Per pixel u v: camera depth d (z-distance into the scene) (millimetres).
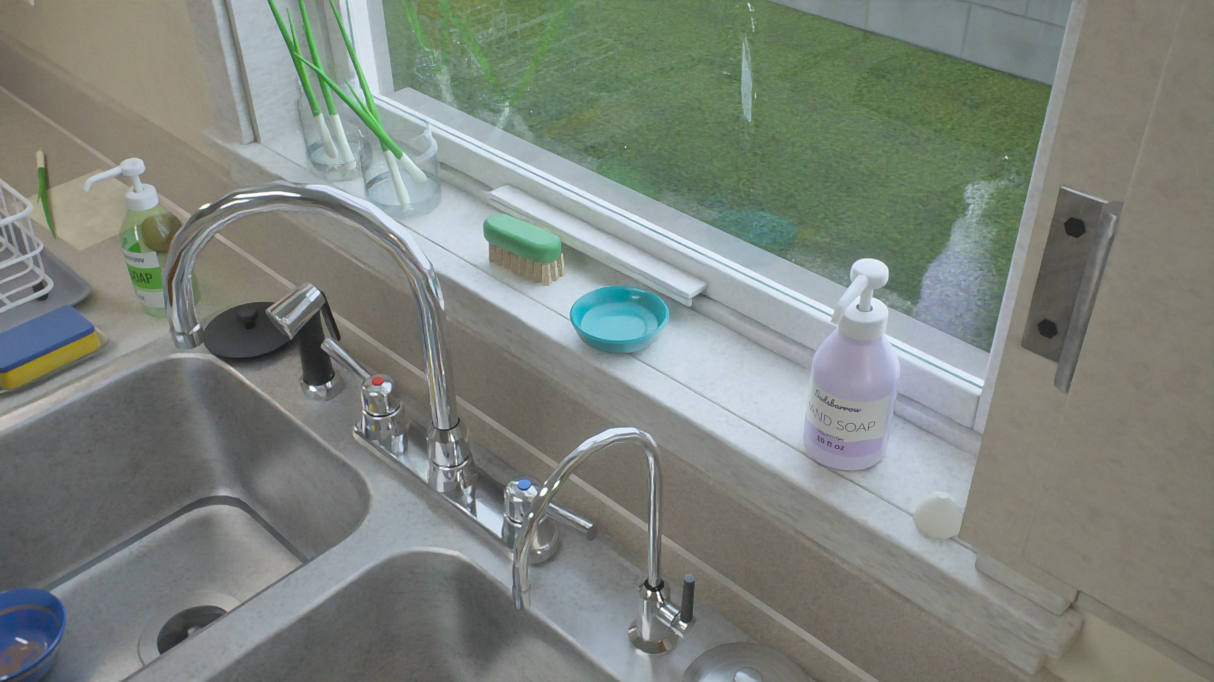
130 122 1476
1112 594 291
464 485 1035
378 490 1060
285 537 1275
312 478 1158
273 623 937
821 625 904
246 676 922
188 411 1267
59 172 1576
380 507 1043
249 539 1289
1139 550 279
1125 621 318
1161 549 275
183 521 1309
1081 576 296
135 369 1215
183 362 1233
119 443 1230
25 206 1262
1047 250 282
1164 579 278
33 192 1532
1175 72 223
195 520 1312
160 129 1453
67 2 1500
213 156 1387
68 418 1176
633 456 987
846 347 789
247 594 1227
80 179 1558
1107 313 257
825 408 811
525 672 991
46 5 1559
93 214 1482
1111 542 284
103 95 1538
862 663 888
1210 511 261
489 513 1012
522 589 741
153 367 1225
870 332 778
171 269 902
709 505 939
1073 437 278
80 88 1558
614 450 1005
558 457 1079
